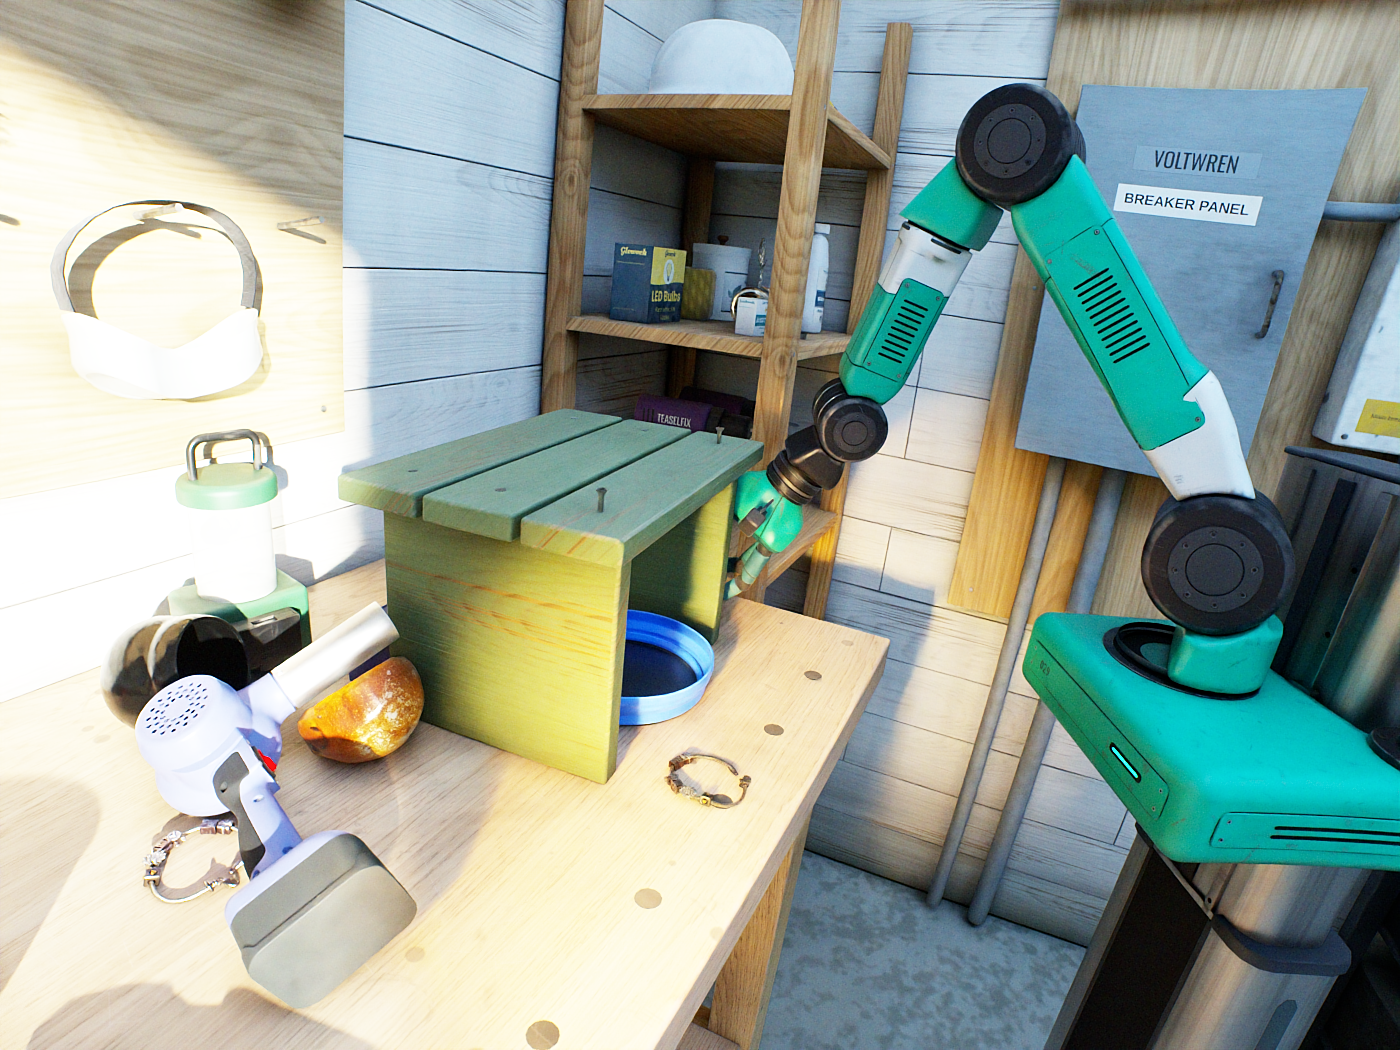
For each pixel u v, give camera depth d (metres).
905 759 1.629
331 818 0.516
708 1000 1.369
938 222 0.665
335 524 0.888
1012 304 1.298
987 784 1.559
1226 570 0.563
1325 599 0.608
